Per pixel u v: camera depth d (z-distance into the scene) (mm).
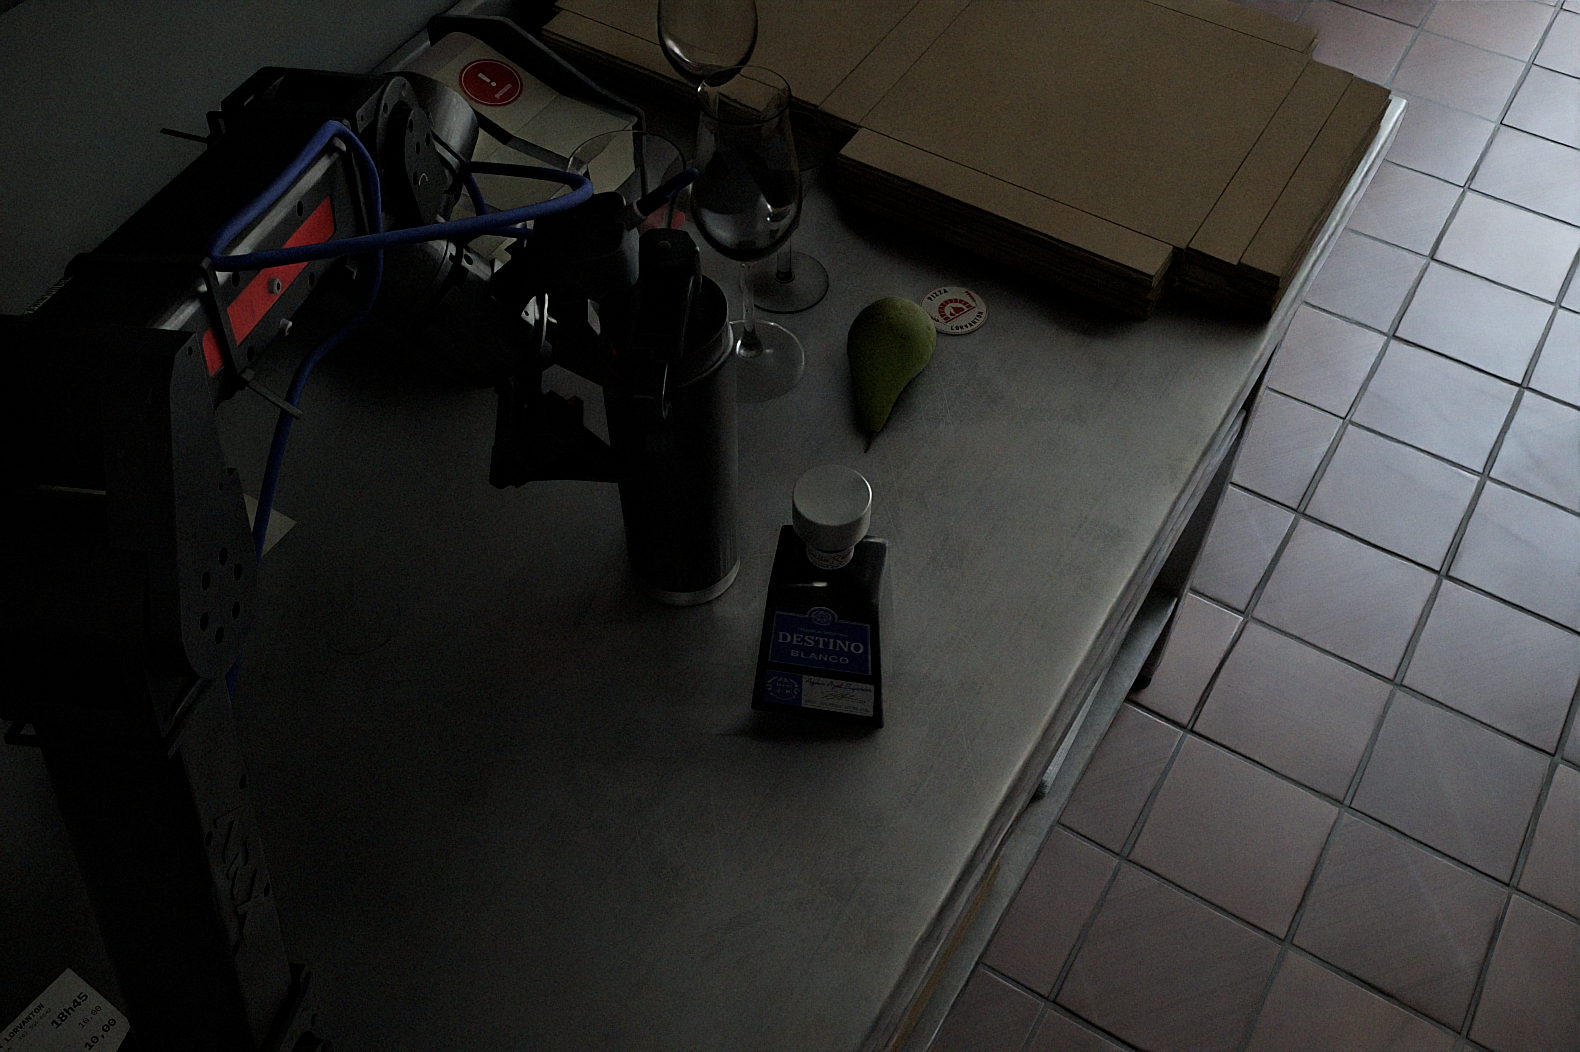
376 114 634
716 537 882
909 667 901
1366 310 2365
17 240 950
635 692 890
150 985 584
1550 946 1732
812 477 758
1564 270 2421
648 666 901
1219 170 1114
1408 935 1740
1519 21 2837
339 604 928
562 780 854
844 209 1152
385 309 723
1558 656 1972
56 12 905
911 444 1008
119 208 1009
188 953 571
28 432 494
